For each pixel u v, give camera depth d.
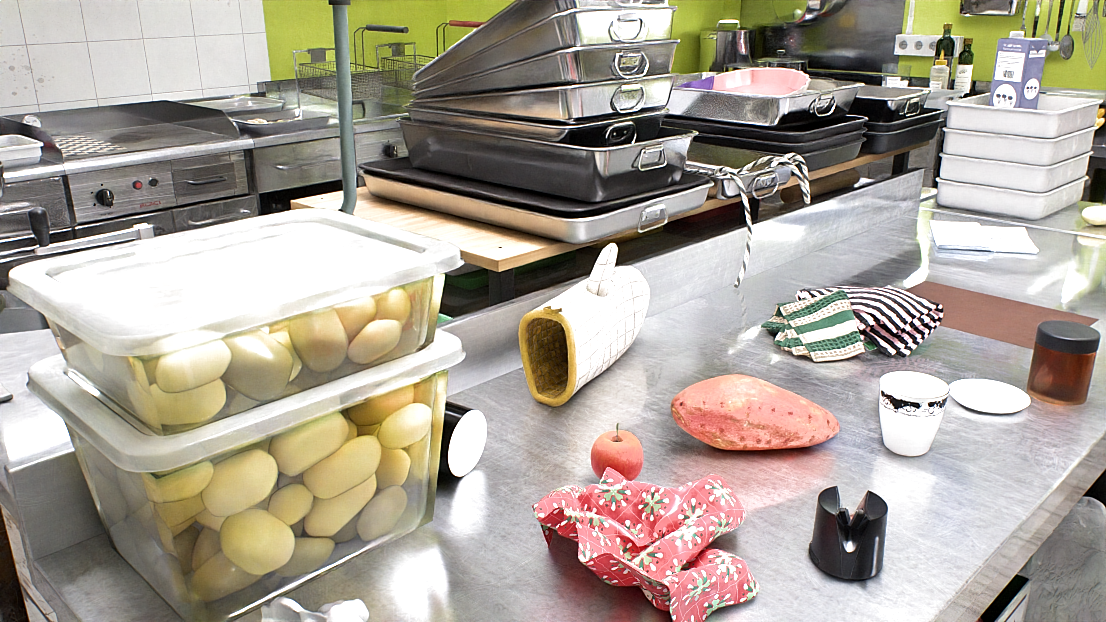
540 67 1.525
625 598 0.848
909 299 1.418
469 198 1.594
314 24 3.890
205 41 3.581
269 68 3.794
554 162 1.576
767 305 1.600
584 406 1.231
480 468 1.078
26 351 1.442
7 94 3.145
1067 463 1.071
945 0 3.869
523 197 1.616
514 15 1.536
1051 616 1.720
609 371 1.340
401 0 4.165
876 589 0.856
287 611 0.817
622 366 1.356
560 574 0.884
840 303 1.418
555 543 0.932
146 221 2.900
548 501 0.893
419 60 4.084
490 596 0.853
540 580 0.875
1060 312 1.547
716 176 1.732
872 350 1.402
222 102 3.574
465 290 1.699
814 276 1.752
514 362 1.349
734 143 2.021
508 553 0.917
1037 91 2.215
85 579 0.886
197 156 2.991
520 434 1.157
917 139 2.291
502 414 1.211
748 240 1.710
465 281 1.698
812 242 1.905
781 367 1.345
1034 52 2.173
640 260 1.517
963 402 1.205
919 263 1.822
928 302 1.410
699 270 1.635
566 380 1.289
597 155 1.515
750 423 1.072
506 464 1.086
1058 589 1.715
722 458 1.093
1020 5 3.613
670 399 1.248
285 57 3.832
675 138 1.635
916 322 1.386
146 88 3.465
